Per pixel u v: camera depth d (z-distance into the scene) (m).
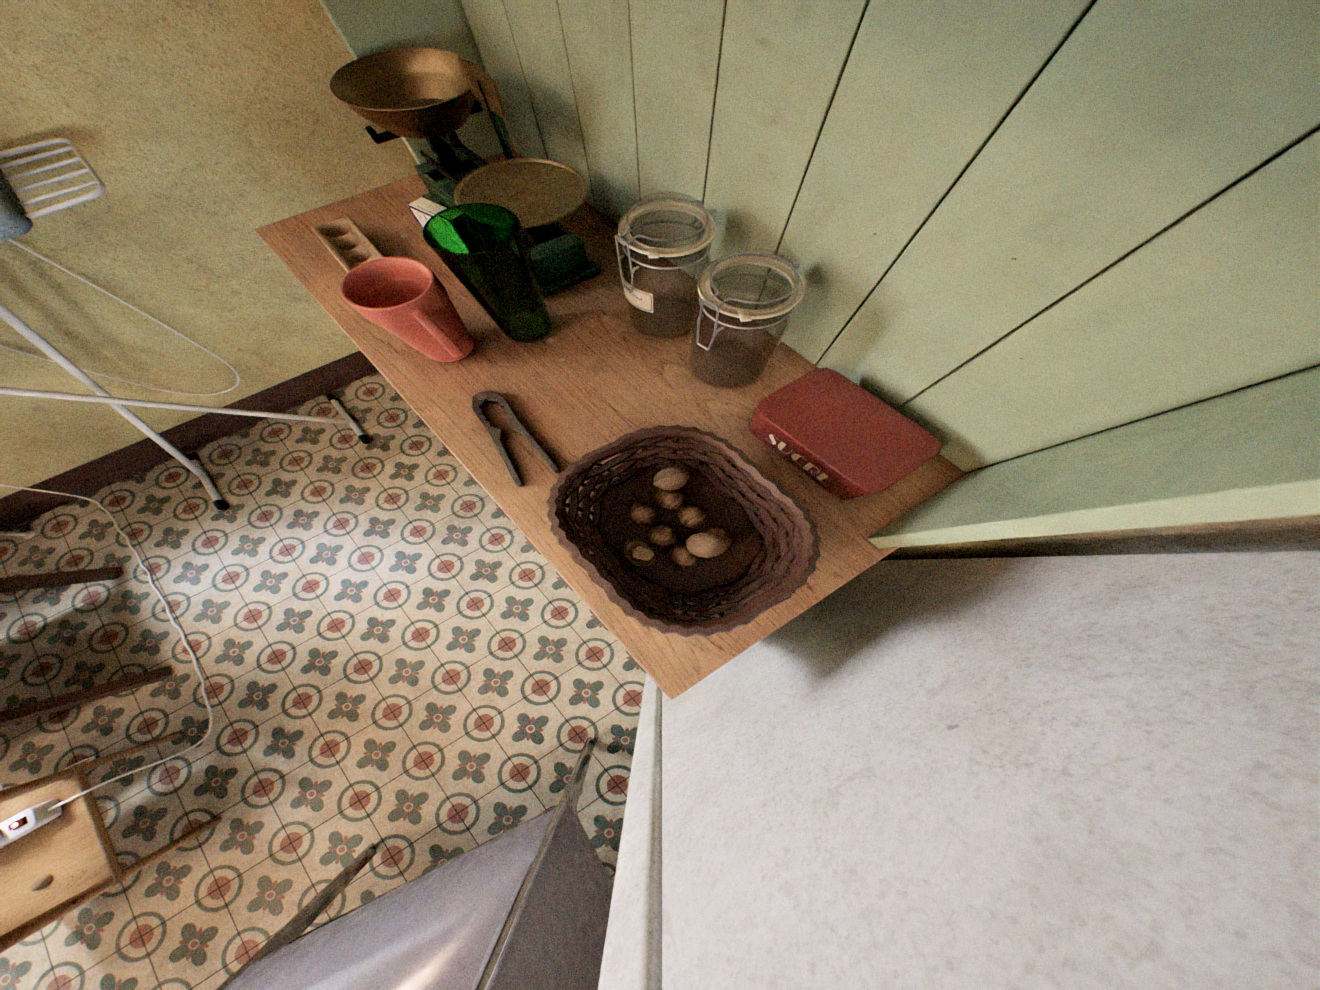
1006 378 0.298
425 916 0.609
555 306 0.485
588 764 0.945
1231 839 0.131
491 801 1.000
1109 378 0.249
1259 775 0.142
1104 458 0.227
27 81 0.629
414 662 1.120
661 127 0.364
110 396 0.957
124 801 1.003
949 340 0.309
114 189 0.772
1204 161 0.167
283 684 1.100
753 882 0.217
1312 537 0.242
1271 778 0.140
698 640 0.344
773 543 0.350
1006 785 0.189
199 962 0.892
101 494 1.312
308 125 0.833
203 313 1.032
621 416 0.427
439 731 1.057
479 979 0.441
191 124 0.751
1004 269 0.248
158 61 0.674
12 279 0.805
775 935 0.184
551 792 1.006
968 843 0.175
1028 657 0.260
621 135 0.409
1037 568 0.355
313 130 0.843
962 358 0.312
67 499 1.288
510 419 0.426
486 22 0.435
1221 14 0.143
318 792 1.008
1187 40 0.151
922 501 0.390
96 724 1.066
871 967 0.153
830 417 0.363
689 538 0.334
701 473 0.394
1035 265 0.235
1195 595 0.231
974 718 0.238
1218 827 0.136
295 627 1.156
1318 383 0.170
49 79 0.637
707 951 0.195
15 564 1.227
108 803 1.002
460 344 0.433
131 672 1.113
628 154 0.422
